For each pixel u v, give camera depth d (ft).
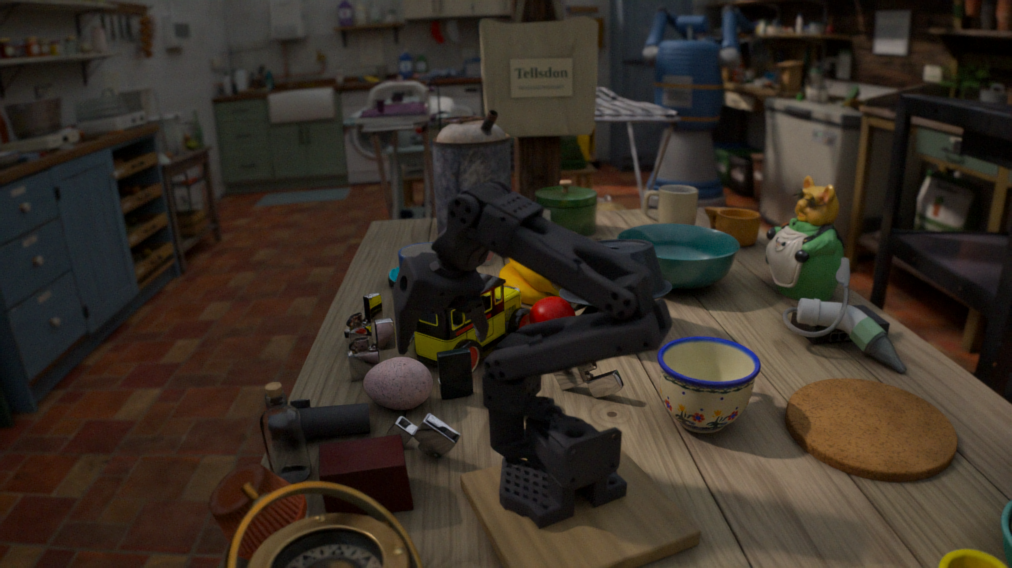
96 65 11.039
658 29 14.300
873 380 2.352
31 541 4.780
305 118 17.607
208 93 17.034
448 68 18.087
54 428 6.542
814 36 12.812
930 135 8.032
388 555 1.295
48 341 7.164
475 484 1.822
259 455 6.188
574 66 5.207
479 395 2.403
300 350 8.425
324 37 18.652
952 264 4.470
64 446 6.211
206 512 5.327
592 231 4.308
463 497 1.849
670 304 3.159
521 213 1.548
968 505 1.617
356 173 18.545
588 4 18.802
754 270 3.589
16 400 6.776
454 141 4.032
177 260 11.407
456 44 19.025
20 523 4.986
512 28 5.058
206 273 11.604
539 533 1.619
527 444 1.838
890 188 5.089
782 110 12.194
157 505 5.382
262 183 18.582
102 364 8.093
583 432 1.657
